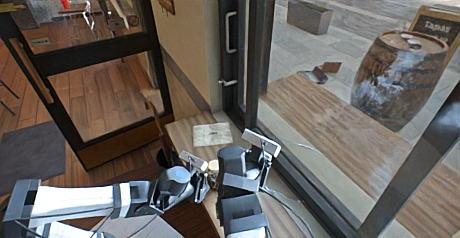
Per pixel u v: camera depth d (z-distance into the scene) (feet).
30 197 1.633
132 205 1.873
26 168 7.022
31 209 1.513
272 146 1.748
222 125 3.814
